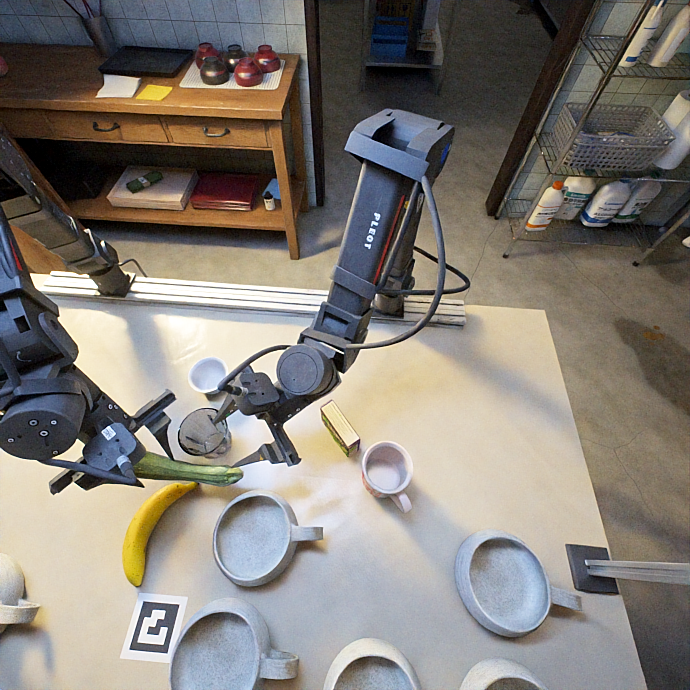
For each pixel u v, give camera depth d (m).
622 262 1.986
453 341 0.751
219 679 0.465
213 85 1.386
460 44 3.568
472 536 0.526
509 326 0.772
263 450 0.462
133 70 1.417
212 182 1.923
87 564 0.539
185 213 1.858
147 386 0.694
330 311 0.461
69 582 0.527
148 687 0.467
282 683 0.469
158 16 1.481
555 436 0.644
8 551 0.547
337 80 3.146
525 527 0.566
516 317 0.784
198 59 1.433
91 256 0.651
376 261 0.417
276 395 0.437
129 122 1.405
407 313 0.758
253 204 1.878
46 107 1.354
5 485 0.598
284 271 1.944
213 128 1.397
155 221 1.842
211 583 0.526
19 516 0.573
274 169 2.040
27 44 1.597
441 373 0.711
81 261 0.648
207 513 0.576
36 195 0.501
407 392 0.689
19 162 0.450
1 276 0.347
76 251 0.622
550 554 0.547
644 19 1.105
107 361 0.724
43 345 0.352
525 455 0.626
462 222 2.159
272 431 0.494
